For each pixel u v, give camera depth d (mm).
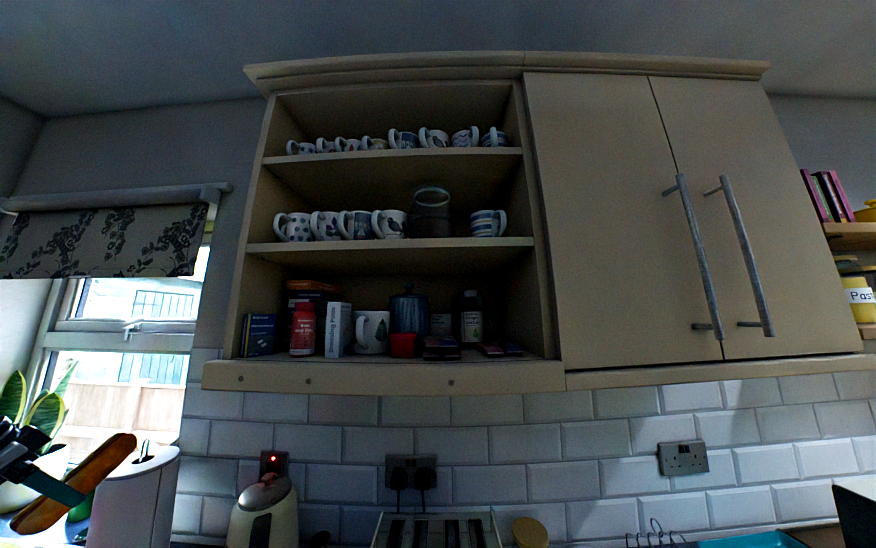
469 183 592
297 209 625
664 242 413
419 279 729
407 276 732
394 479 593
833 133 849
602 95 486
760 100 481
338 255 484
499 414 655
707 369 355
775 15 638
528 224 466
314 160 485
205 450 645
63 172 874
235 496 619
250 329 426
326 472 628
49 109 901
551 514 596
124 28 655
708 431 628
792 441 617
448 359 414
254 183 477
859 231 538
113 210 800
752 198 429
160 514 503
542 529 531
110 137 905
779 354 366
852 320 375
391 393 359
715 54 761
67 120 934
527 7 658
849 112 871
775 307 383
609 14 666
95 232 778
